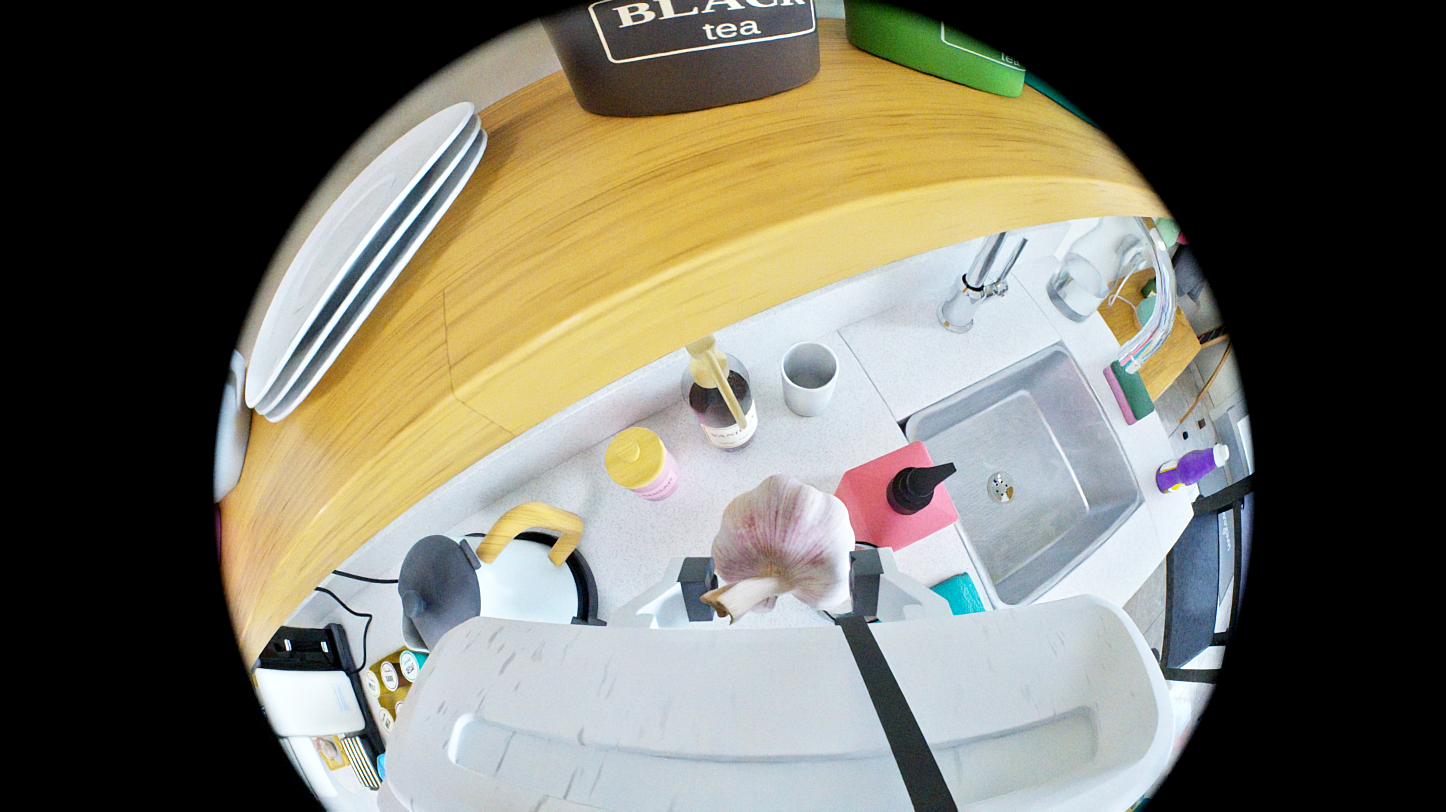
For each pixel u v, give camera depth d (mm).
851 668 91
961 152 80
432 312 85
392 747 70
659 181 85
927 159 80
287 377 68
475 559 317
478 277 85
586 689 93
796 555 154
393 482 90
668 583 142
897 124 84
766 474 500
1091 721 61
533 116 107
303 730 289
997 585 567
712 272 83
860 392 508
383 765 262
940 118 84
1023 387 617
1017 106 88
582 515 515
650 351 99
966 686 79
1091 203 91
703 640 105
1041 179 77
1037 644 84
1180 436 1236
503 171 97
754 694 88
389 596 527
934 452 625
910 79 92
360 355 88
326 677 419
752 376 527
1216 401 1100
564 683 94
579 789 70
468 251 89
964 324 496
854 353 519
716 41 63
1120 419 457
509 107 116
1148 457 439
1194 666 976
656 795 69
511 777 71
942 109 86
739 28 59
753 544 157
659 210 82
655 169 86
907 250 100
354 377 86
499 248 87
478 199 95
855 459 492
